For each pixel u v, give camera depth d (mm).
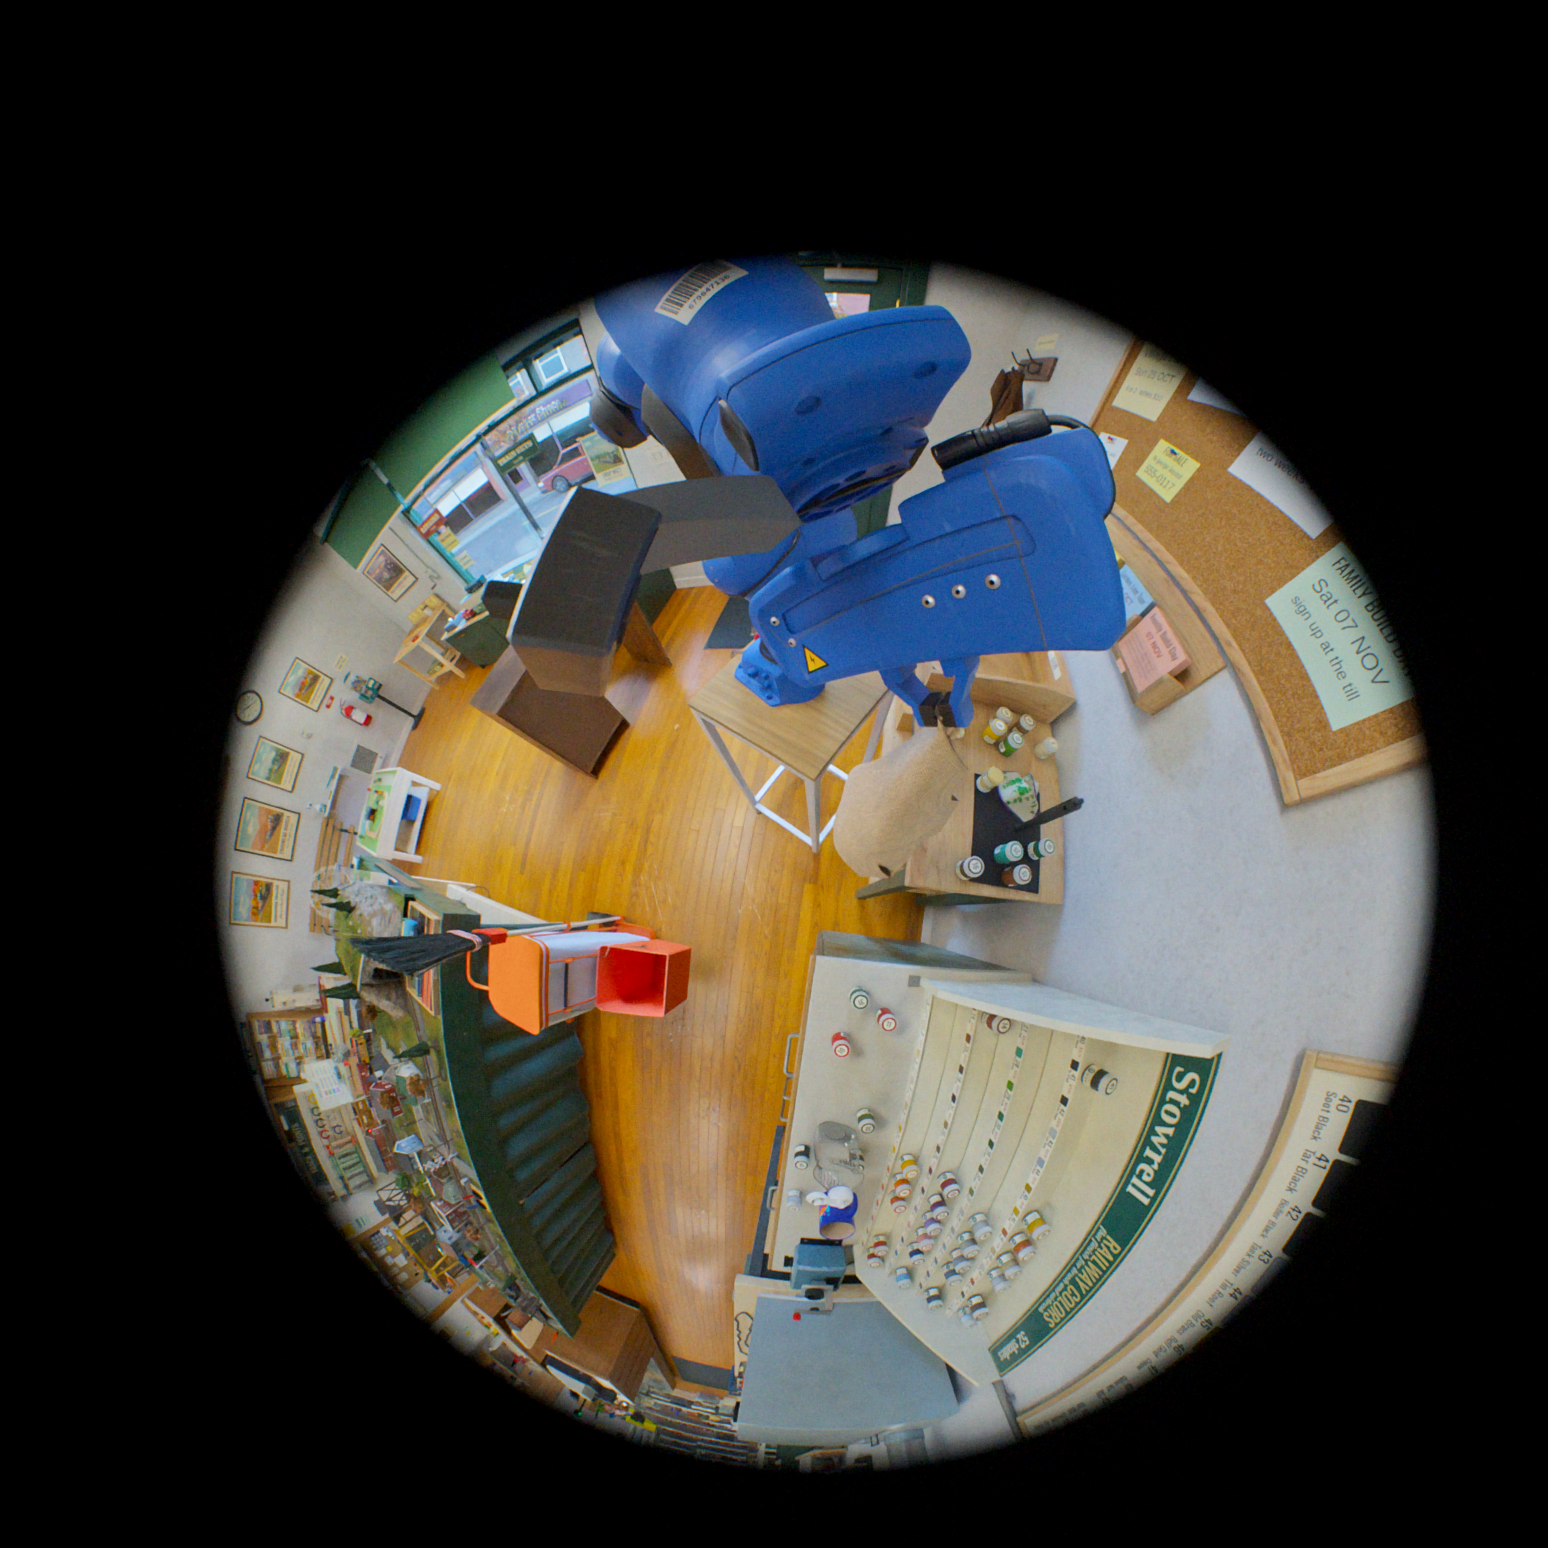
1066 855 537
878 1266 356
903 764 222
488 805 1432
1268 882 127
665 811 1447
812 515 96
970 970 576
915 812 248
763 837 1437
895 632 120
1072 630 70
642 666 1609
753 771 1491
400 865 1311
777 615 147
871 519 1190
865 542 79
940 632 106
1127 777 374
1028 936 631
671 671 1599
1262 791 134
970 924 946
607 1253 780
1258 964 125
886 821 273
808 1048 536
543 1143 739
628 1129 1147
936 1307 208
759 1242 513
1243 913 158
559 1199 664
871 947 897
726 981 1324
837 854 1433
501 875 1358
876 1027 545
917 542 76
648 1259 898
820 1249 409
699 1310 763
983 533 62
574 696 1066
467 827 1400
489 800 1438
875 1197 463
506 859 1376
